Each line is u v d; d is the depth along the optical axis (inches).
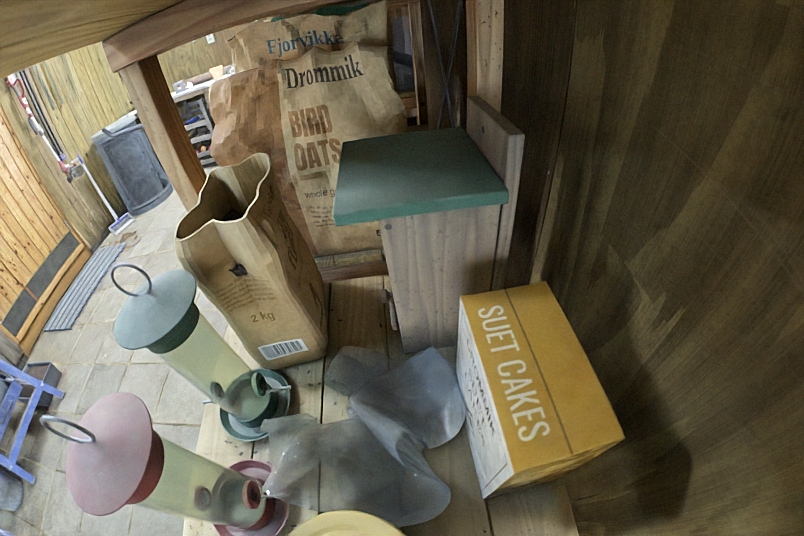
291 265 15.43
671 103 7.46
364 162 13.02
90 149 88.56
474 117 12.99
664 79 7.41
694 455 7.59
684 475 7.89
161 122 13.52
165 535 32.41
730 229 6.32
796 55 3.00
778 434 4.50
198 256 11.55
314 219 22.13
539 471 8.05
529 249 22.08
